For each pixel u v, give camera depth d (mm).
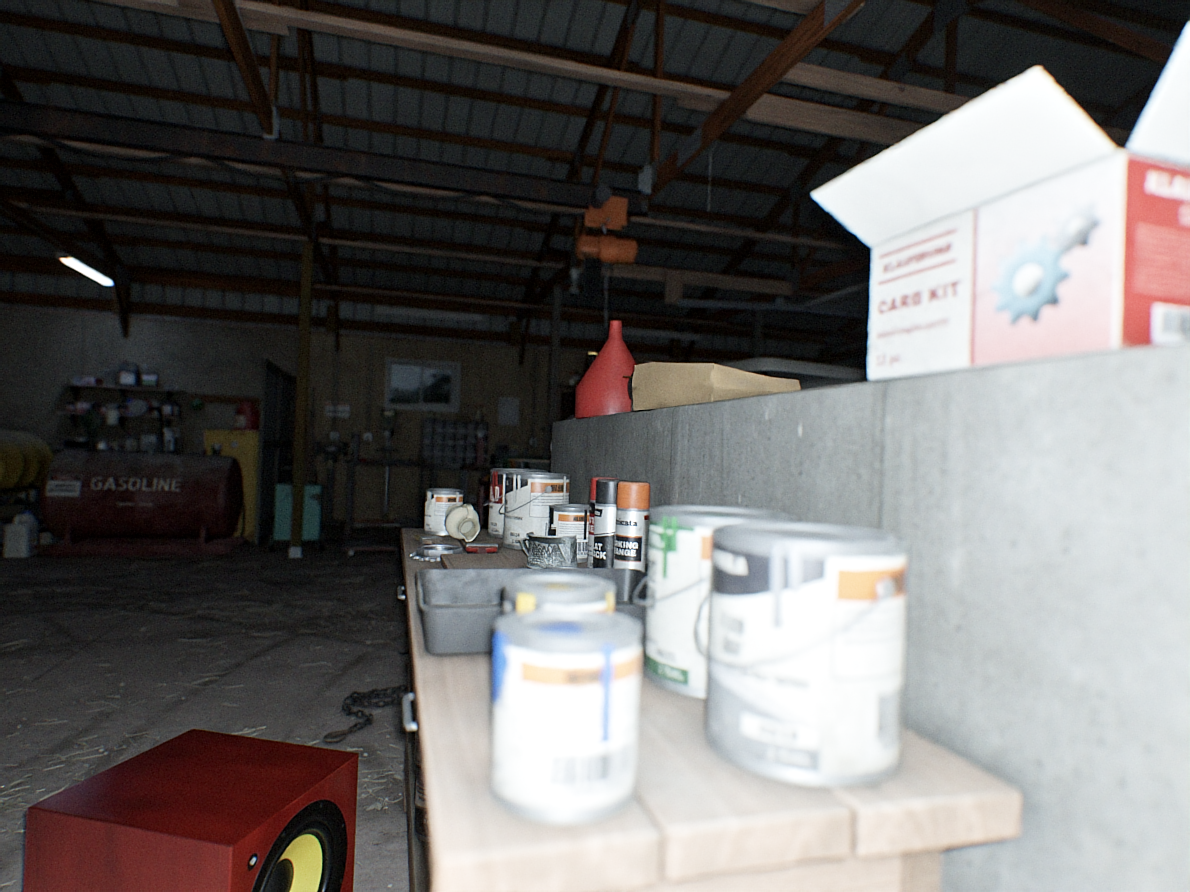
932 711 692
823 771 568
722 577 627
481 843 467
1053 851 563
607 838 480
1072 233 577
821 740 569
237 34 3253
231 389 9084
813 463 903
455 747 614
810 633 571
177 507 6181
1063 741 559
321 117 6674
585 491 1945
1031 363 602
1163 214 555
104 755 2348
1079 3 5758
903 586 605
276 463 8106
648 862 485
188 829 1191
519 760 506
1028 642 592
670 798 539
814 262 9480
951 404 684
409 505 9688
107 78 6200
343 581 5387
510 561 1503
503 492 2038
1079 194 573
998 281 644
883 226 761
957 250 690
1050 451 580
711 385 1308
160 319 8859
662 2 4943
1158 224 554
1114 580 525
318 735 2572
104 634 3748
